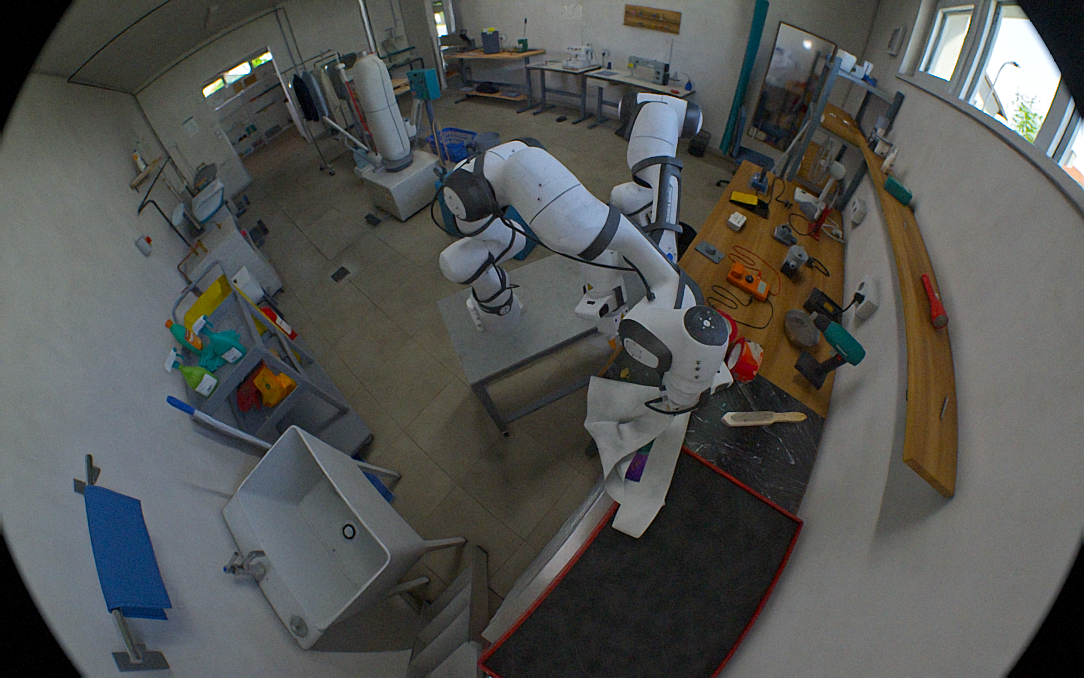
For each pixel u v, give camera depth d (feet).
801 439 2.328
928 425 0.835
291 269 8.116
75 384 0.836
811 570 1.365
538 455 5.231
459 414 5.660
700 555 1.786
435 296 7.166
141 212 3.609
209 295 3.919
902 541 0.802
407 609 3.478
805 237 3.826
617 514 2.002
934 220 1.478
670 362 1.539
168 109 6.079
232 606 1.258
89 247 1.481
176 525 1.355
